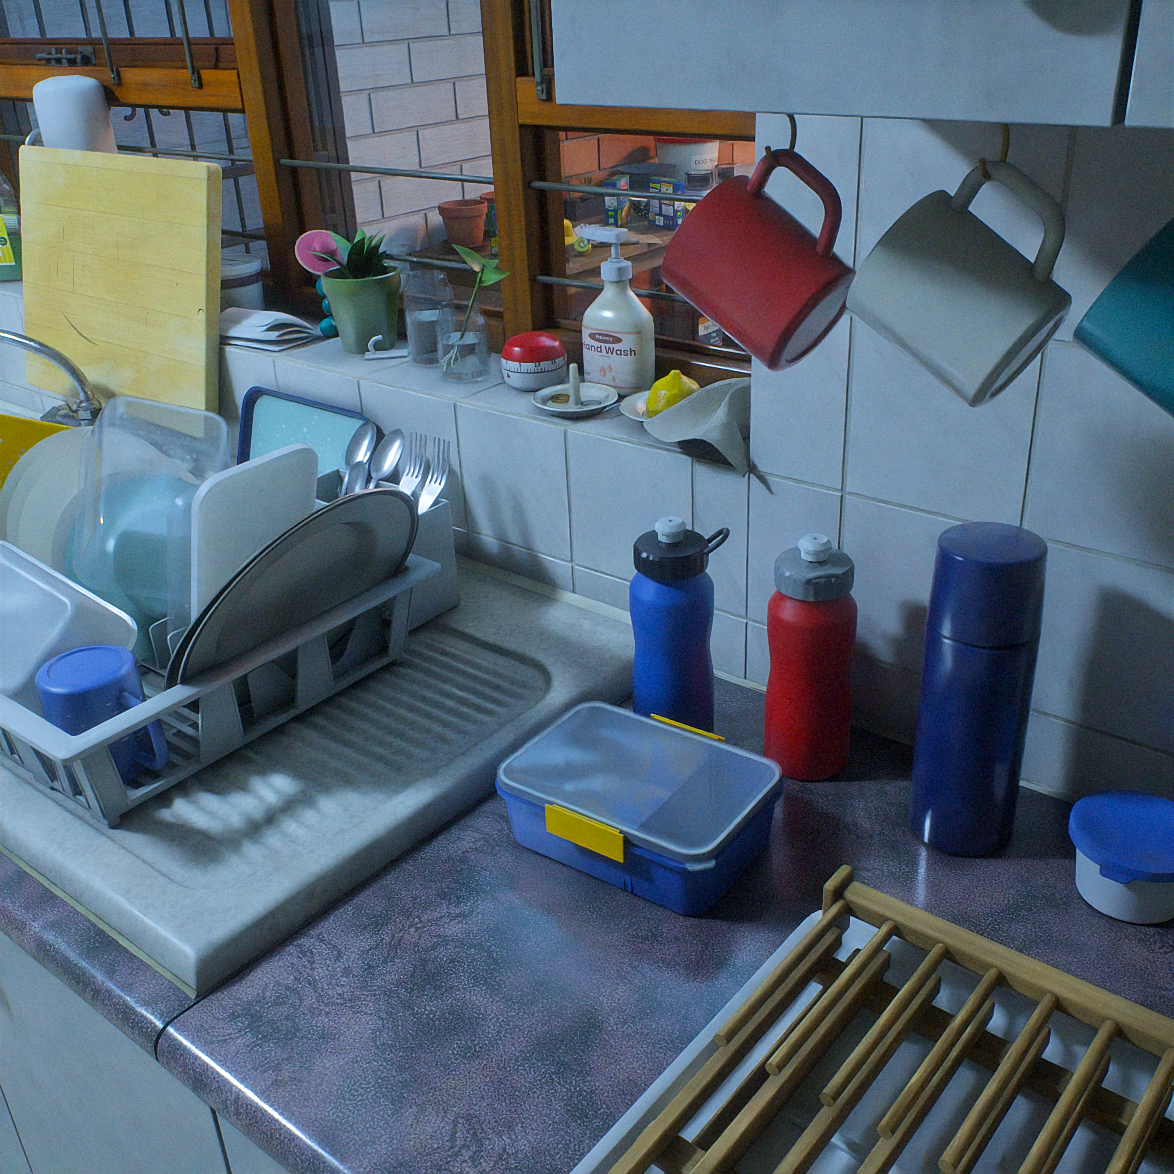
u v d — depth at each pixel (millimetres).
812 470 1037
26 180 1700
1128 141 788
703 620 1024
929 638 889
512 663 1193
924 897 901
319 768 1050
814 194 940
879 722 1093
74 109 1671
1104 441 871
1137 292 590
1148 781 948
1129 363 610
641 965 851
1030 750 1005
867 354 963
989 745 890
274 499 1120
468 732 1087
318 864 923
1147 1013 692
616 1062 777
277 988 846
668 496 1150
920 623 1026
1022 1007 783
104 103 1704
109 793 969
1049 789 1005
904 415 963
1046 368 877
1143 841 863
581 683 1141
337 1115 749
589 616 1252
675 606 1007
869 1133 718
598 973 846
